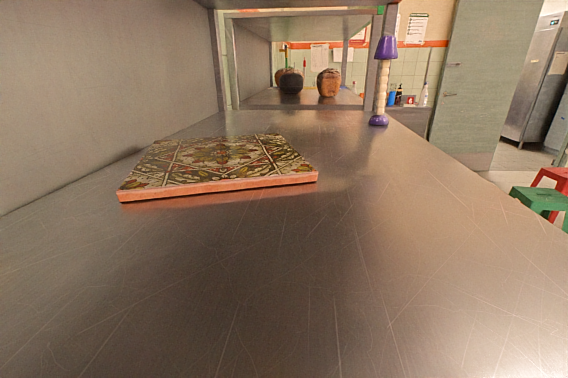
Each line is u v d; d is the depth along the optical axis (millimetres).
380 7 781
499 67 3117
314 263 177
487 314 140
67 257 185
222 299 151
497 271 169
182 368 116
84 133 325
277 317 140
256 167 308
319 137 490
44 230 217
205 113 691
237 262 179
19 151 253
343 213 237
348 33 1248
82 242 201
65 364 118
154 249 193
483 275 166
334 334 130
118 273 171
